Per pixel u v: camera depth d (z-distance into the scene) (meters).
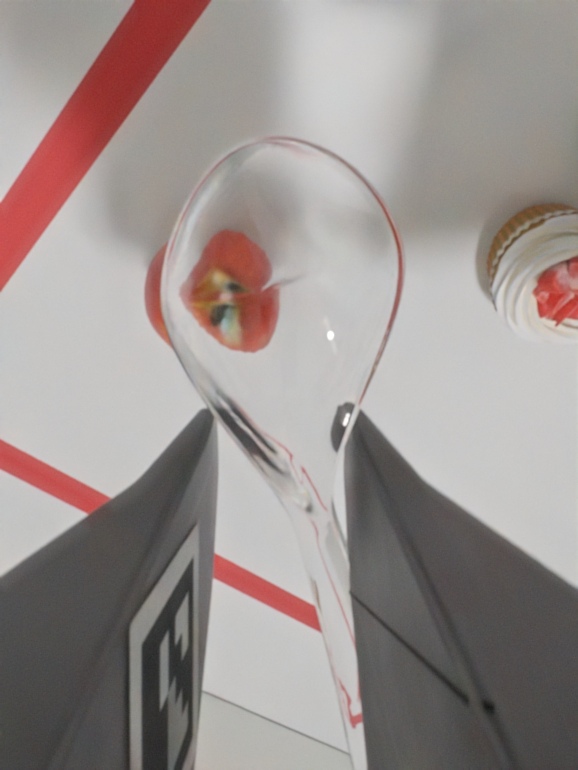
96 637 0.052
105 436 0.403
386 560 0.073
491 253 0.331
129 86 0.287
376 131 0.302
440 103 0.295
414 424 0.405
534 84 0.292
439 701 0.054
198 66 0.283
